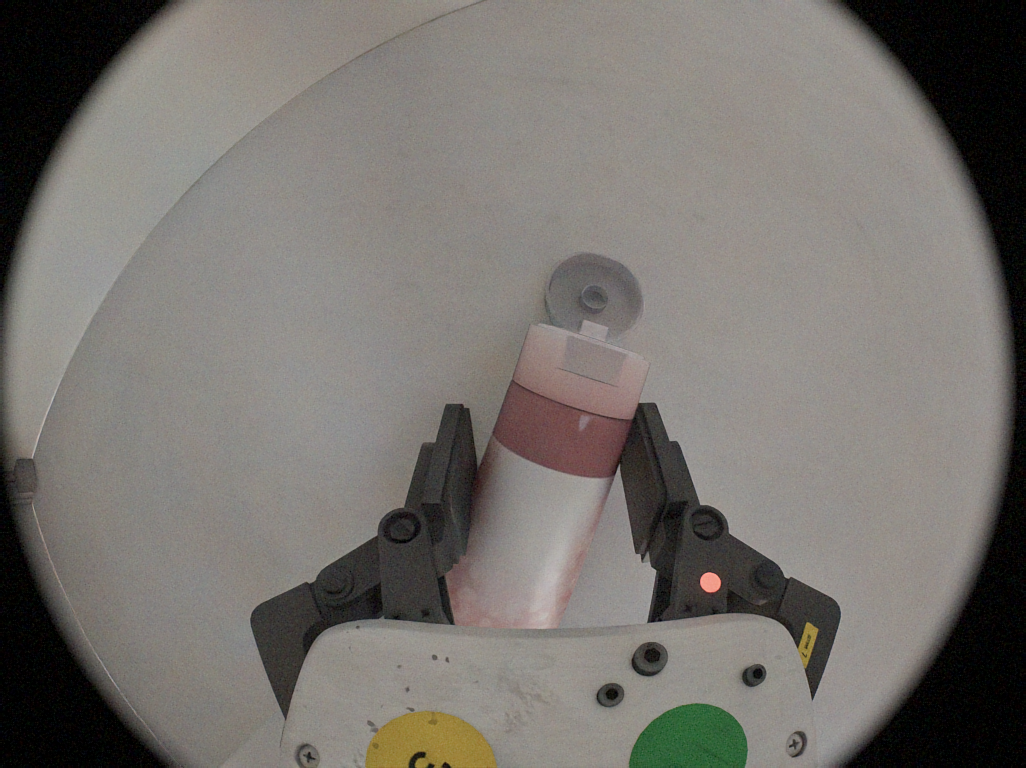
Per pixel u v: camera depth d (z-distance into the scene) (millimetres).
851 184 149
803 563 140
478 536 116
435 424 152
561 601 122
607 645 55
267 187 164
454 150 159
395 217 159
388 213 159
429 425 153
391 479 152
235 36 103
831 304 146
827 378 145
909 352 141
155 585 156
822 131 152
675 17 161
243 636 151
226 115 145
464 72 163
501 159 158
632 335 151
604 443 102
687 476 100
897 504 137
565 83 160
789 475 143
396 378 154
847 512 140
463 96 162
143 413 162
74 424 167
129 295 167
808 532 141
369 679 50
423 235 157
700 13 161
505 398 116
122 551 158
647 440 103
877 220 147
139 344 164
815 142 151
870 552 137
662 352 150
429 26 167
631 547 146
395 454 153
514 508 108
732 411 147
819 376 145
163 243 168
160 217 167
